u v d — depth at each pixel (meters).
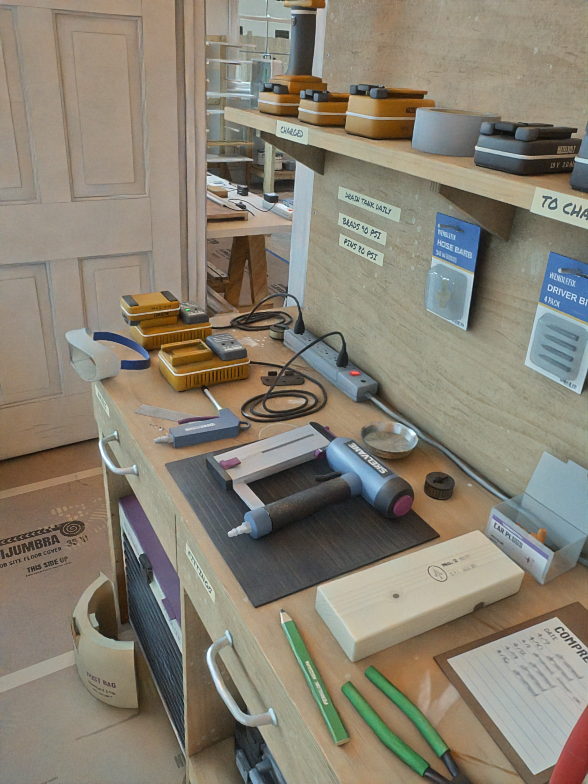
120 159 2.209
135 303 1.338
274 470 0.978
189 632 1.160
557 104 0.796
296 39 1.082
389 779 0.596
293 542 0.867
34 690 1.636
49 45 1.944
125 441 1.190
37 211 2.139
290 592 0.787
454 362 1.052
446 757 0.607
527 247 0.878
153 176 2.293
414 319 1.121
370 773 0.599
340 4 1.135
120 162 2.213
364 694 0.673
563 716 0.662
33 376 2.396
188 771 1.371
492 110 0.886
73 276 2.303
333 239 1.299
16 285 2.214
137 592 1.625
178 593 1.334
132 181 2.265
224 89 7.070
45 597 1.907
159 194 2.335
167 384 1.250
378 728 0.627
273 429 1.128
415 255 1.086
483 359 0.992
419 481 1.018
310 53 1.098
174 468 0.999
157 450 1.047
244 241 3.488
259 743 1.187
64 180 2.140
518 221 0.883
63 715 1.581
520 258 0.892
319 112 0.978
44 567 2.013
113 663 1.505
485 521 0.940
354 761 0.609
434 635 0.748
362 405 1.227
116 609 1.885
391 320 1.180
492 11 0.855
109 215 2.273
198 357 1.231
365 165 1.160
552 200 0.592
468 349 1.017
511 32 0.835
